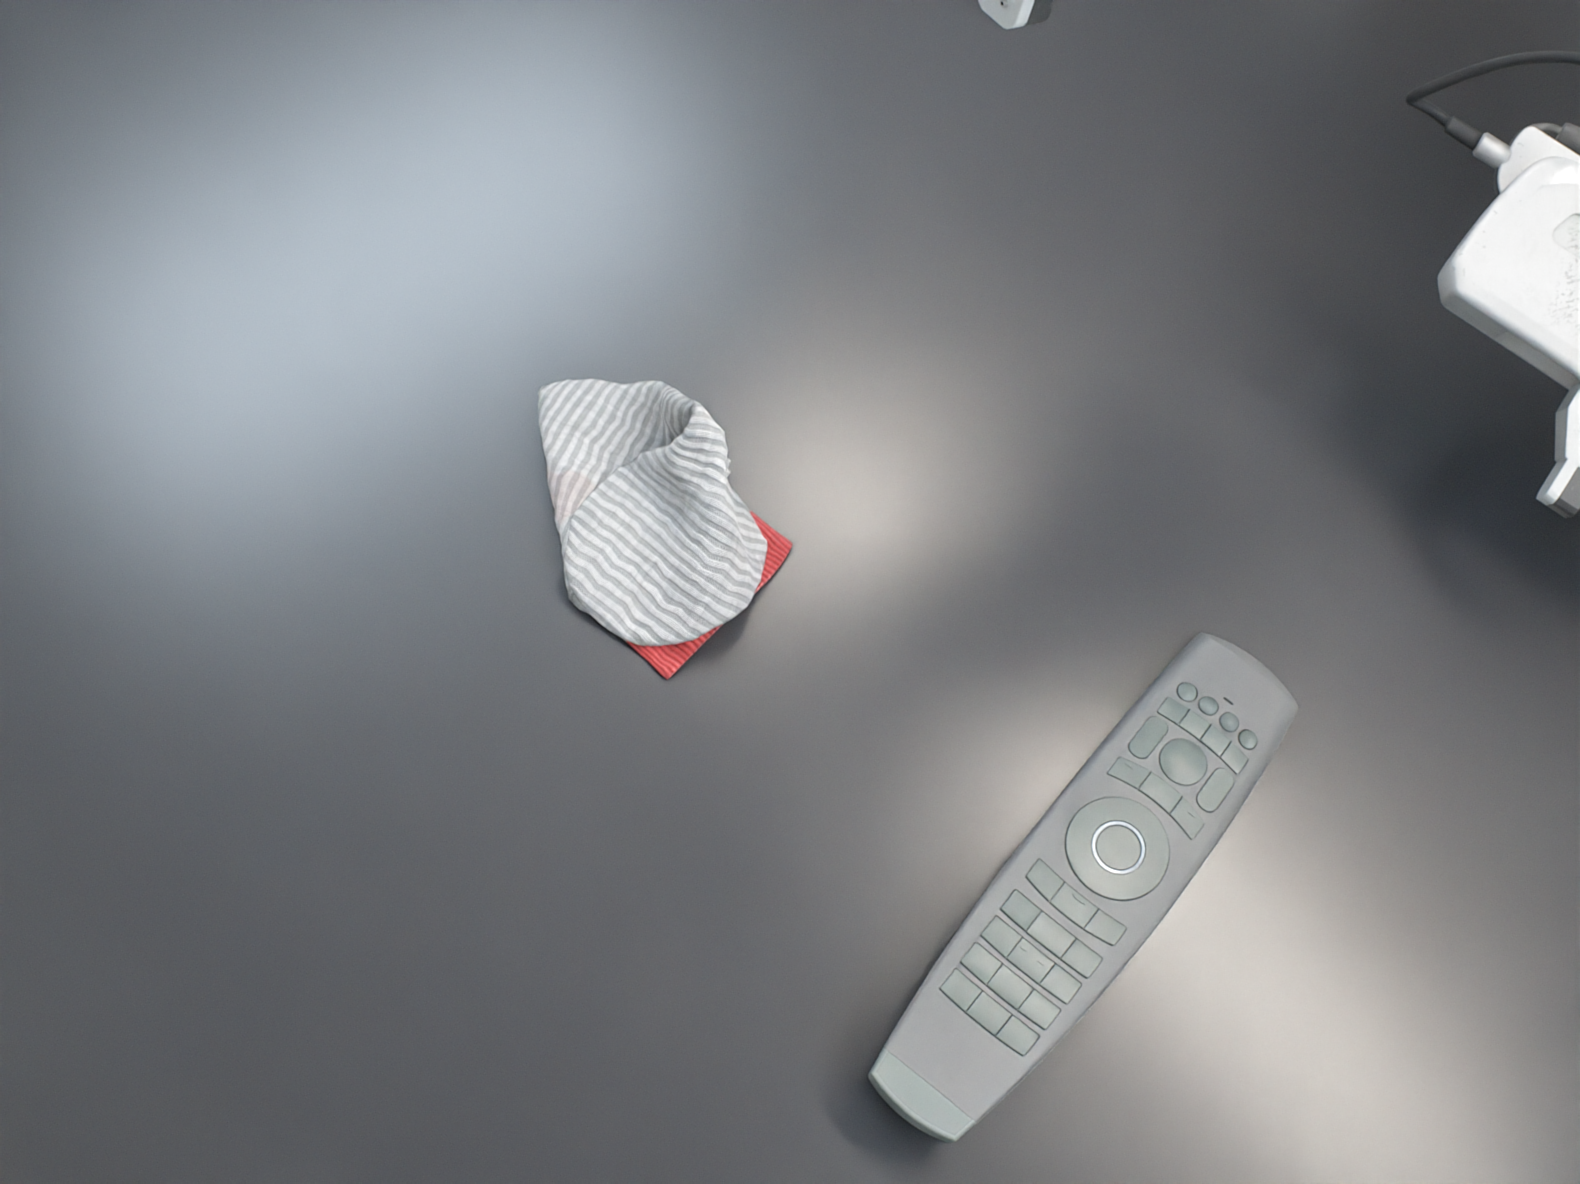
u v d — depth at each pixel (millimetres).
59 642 633
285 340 697
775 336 710
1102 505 685
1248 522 686
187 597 645
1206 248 745
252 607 645
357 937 593
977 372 709
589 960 595
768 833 619
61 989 576
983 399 703
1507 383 725
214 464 670
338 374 691
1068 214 748
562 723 632
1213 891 618
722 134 756
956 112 769
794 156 752
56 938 584
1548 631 672
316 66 762
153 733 620
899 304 721
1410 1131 581
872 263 729
